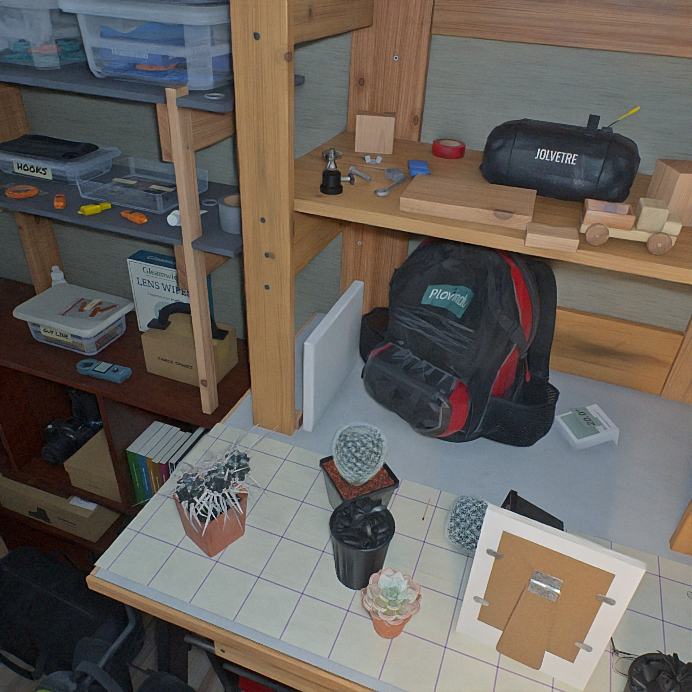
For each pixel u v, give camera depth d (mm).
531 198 798
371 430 830
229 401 1290
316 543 847
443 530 876
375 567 761
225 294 1463
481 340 905
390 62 1034
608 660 724
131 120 1304
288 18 678
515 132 833
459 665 711
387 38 1016
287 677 779
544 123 840
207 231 1071
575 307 1163
